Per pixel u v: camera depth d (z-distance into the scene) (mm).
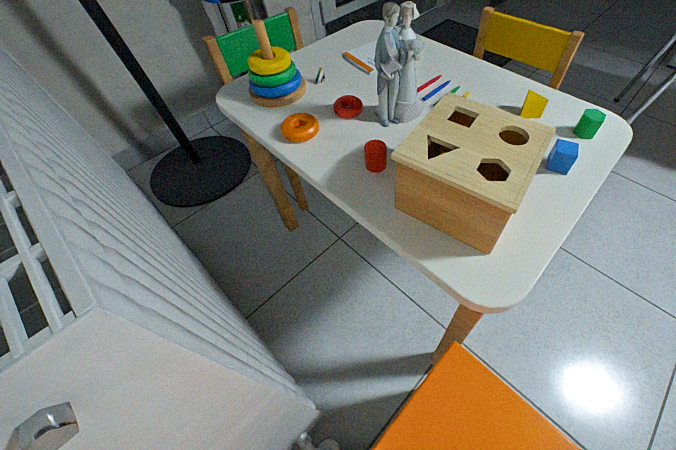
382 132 566
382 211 461
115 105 1078
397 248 432
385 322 857
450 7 2092
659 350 809
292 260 973
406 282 926
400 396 752
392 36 463
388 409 737
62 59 927
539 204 466
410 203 431
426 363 795
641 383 765
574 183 490
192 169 1158
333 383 770
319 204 1102
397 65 472
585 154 528
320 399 750
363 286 920
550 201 469
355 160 524
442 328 846
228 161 1204
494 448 407
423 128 405
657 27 1883
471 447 408
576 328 843
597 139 551
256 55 591
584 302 885
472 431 418
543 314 866
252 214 1079
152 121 1188
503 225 359
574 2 2119
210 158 1199
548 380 770
